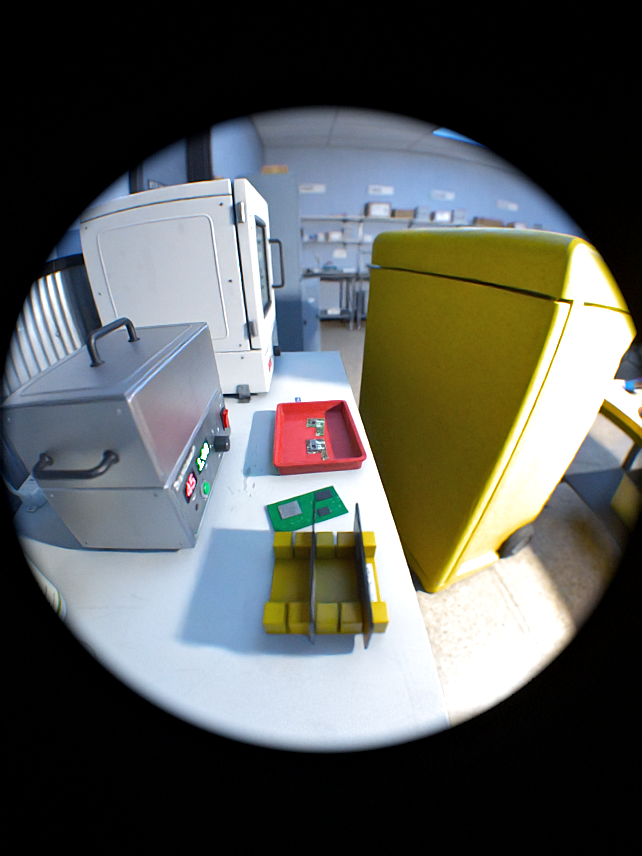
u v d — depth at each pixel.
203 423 0.409
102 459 0.261
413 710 0.217
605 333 0.634
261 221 0.646
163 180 1.159
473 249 0.651
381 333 1.143
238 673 0.246
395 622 0.289
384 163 3.852
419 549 1.153
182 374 0.343
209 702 0.221
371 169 3.900
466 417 0.794
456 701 0.803
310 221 4.295
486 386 0.708
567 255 0.451
